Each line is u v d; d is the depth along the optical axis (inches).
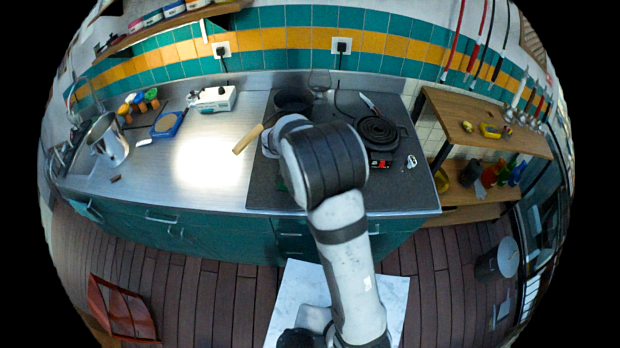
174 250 49.42
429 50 29.90
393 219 26.91
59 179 26.70
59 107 31.06
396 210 24.52
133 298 41.10
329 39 30.77
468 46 26.99
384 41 30.09
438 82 34.90
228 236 34.14
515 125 31.40
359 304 8.16
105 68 29.25
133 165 28.83
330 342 12.34
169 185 26.76
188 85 36.68
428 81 35.22
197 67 34.28
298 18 27.93
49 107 25.52
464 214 55.47
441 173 48.37
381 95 37.07
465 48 27.62
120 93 36.11
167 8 19.48
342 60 33.81
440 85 35.35
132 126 33.94
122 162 29.25
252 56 33.38
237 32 29.50
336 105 34.56
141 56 29.97
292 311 21.65
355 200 7.48
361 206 7.75
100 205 30.71
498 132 27.92
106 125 27.62
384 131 27.37
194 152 30.07
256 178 26.91
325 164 6.85
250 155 29.60
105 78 31.45
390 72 34.81
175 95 38.31
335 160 6.93
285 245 36.13
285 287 23.33
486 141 27.66
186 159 29.34
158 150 30.52
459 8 21.49
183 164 28.82
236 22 28.00
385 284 23.19
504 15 16.78
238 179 27.38
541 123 29.33
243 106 35.81
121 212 31.64
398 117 33.66
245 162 28.93
